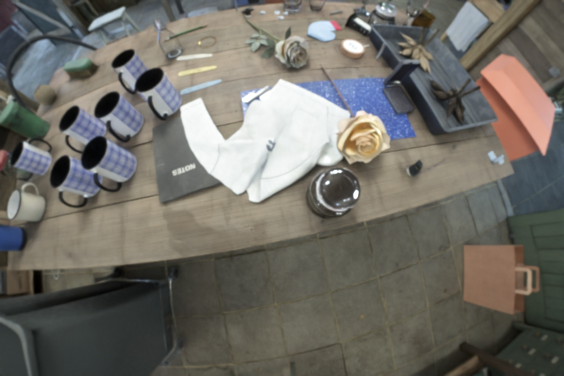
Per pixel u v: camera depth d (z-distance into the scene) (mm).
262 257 1079
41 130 398
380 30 500
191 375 854
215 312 979
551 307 668
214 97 441
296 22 543
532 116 459
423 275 1039
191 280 1030
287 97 437
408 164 395
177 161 378
